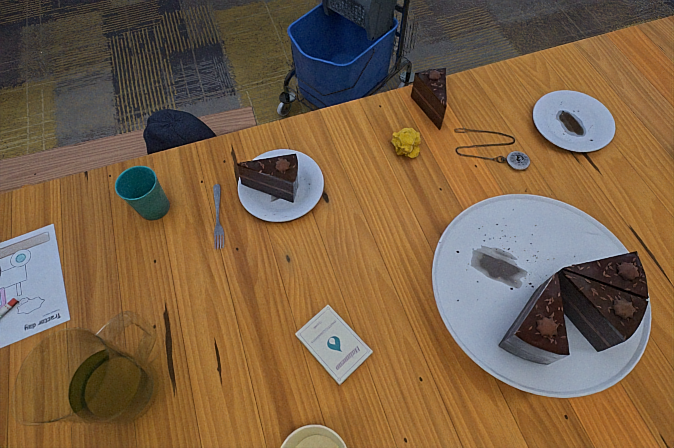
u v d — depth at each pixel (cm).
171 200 87.3
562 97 97.2
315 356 71.0
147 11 229.4
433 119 95.2
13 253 82.0
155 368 71.9
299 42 170.2
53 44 218.0
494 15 225.1
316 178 87.5
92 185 89.2
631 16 223.7
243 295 77.7
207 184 89.0
